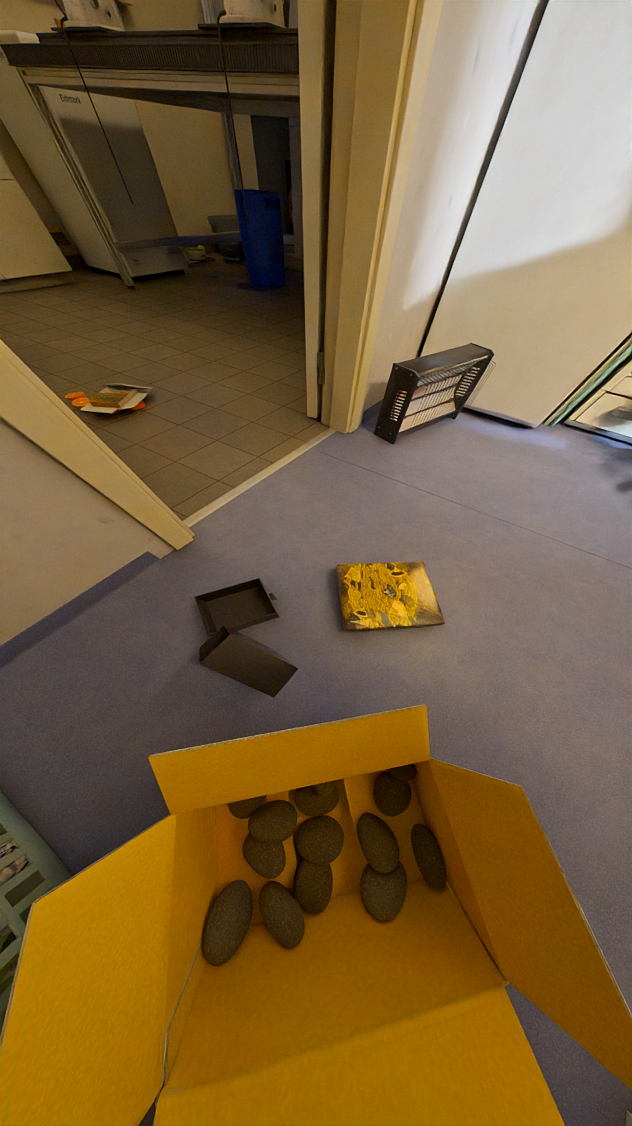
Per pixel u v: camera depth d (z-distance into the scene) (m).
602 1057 0.207
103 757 0.457
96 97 1.340
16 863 0.364
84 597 0.568
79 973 0.217
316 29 0.390
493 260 0.739
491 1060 0.227
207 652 0.490
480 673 0.566
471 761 0.482
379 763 0.342
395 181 0.479
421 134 0.469
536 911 0.249
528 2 0.461
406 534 0.763
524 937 0.255
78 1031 0.206
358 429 1.040
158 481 0.826
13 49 1.055
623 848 0.430
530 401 0.978
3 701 0.493
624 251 0.633
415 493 0.858
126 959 0.241
